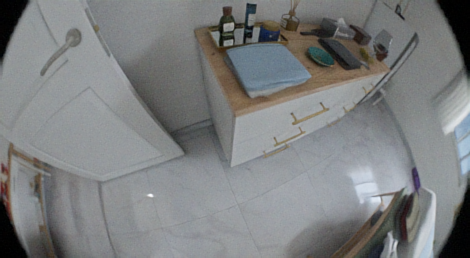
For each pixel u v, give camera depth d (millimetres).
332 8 518
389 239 307
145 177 984
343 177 1028
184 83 727
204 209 916
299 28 540
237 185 1003
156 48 484
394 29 403
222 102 443
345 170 1057
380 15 450
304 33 495
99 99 357
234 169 1055
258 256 764
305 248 775
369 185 976
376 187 959
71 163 503
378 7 420
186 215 886
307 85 357
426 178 685
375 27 561
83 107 329
